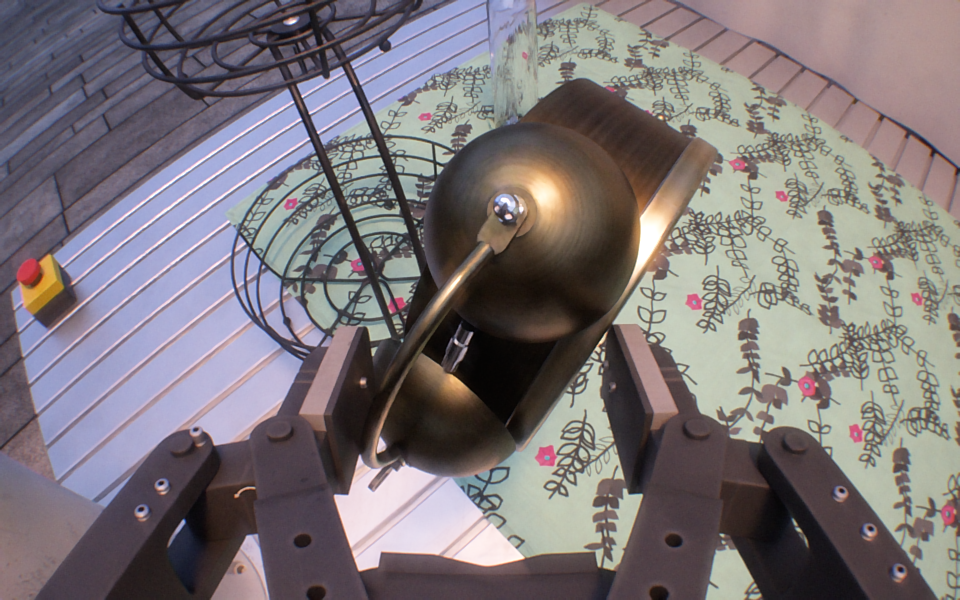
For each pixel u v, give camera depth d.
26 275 0.598
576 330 0.121
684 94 0.771
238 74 0.255
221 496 0.089
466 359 0.149
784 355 0.513
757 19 0.834
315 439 0.093
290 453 0.089
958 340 0.483
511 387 0.143
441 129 0.766
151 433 0.538
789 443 0.082
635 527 0.067
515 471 0.484
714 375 0.513
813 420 0.468
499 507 0.466
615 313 0.123
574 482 0.471
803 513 0.071
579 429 0.500
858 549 0.061
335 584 0.060
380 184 0.714
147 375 0.582
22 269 0.607
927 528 0.377
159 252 0.695
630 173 0.131
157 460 0.086
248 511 0.092
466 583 0.067
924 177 0.653
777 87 0.775
